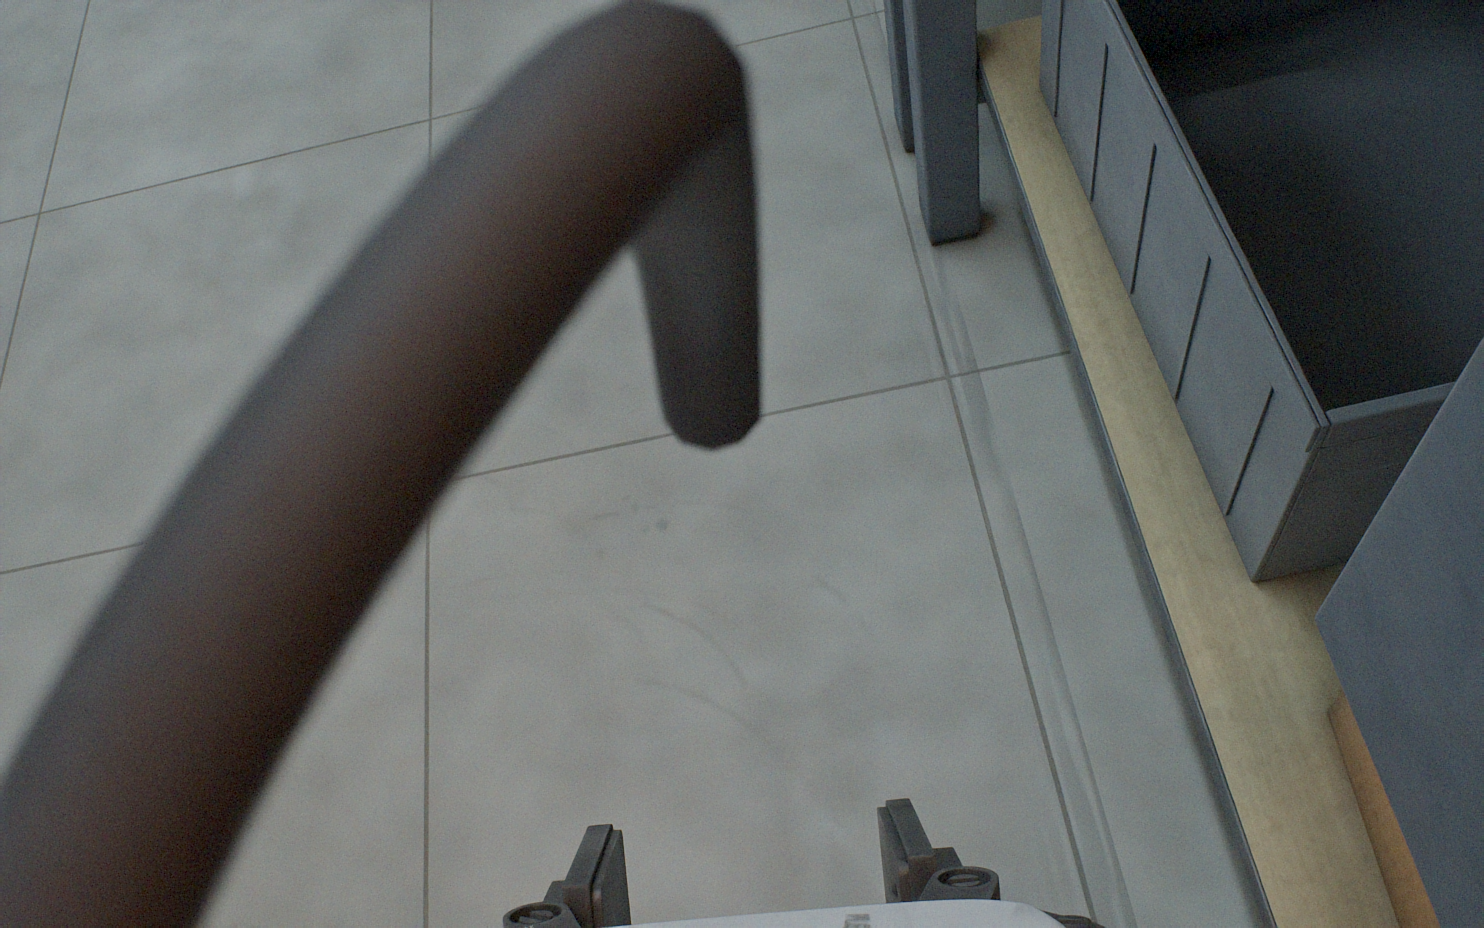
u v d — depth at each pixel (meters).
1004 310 1.019
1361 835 0.591
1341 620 0.281
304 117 1.314
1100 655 0.860
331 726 0.946
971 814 0.823
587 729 0.905
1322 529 0.613
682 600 0.943
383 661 0.966
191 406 1.138
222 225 1.254
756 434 1.005
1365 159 0.780
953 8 0.843
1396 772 0.268
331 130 1.295
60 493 1.116
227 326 1.181
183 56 1.409
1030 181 0.828
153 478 1.104
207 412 1.131
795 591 0.928
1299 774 0.610
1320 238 0.757
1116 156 0.720
